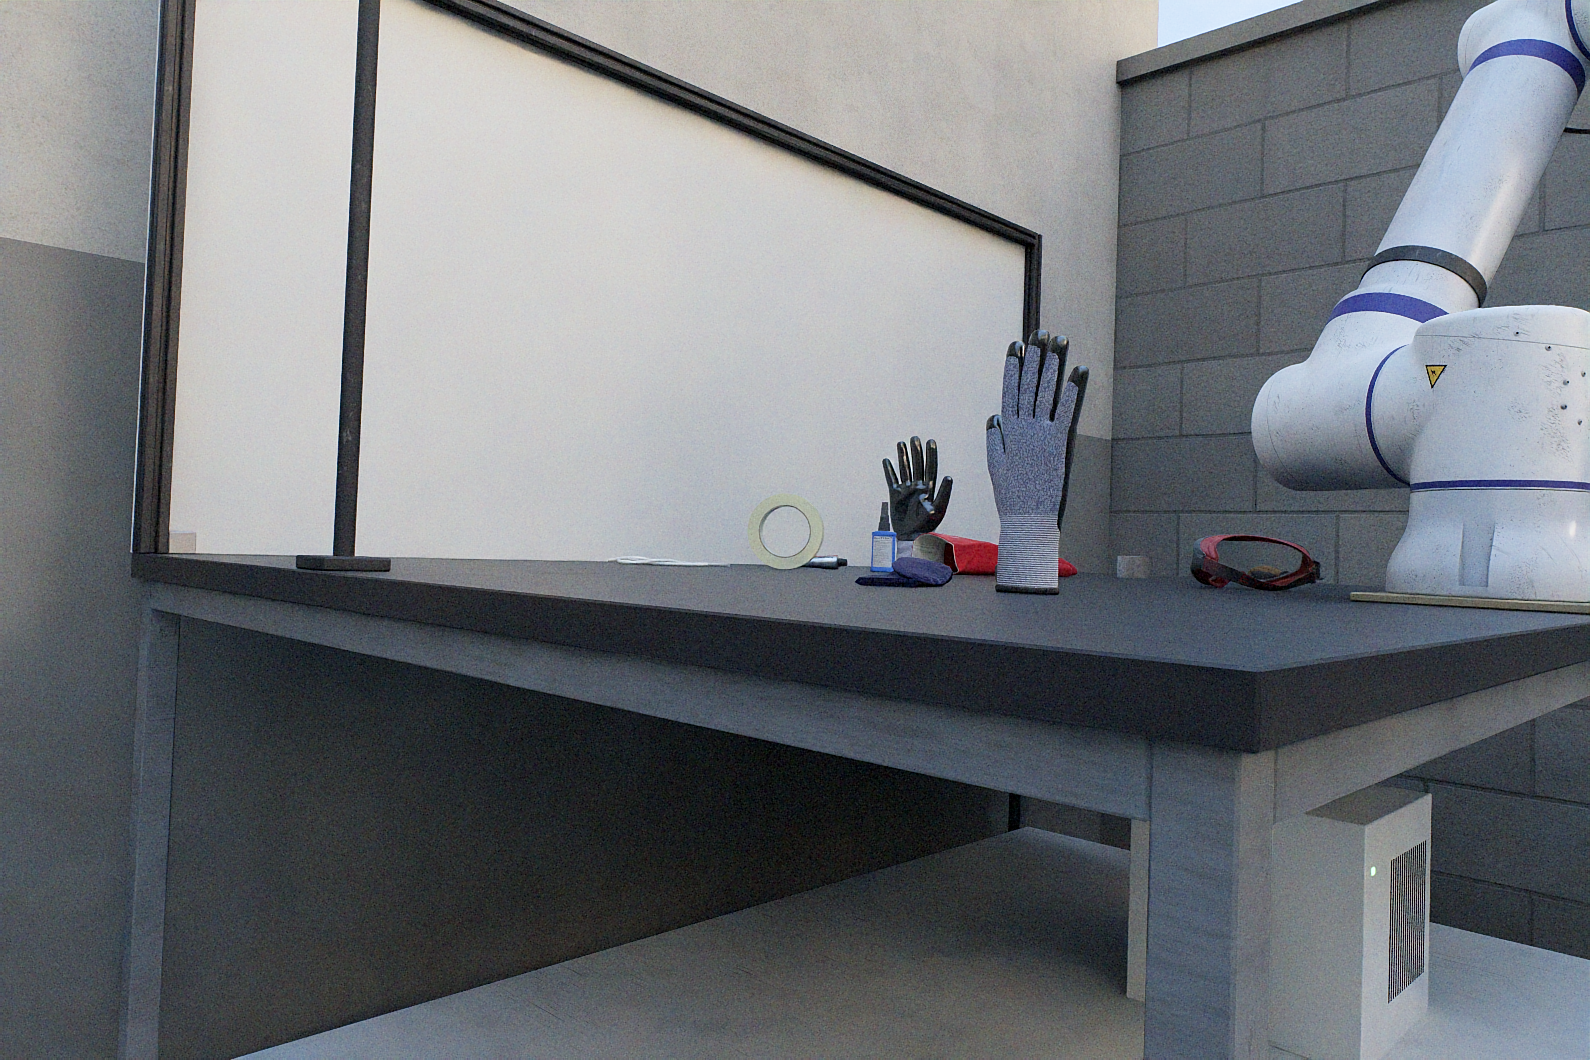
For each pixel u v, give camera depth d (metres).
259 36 1.372
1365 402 1.174
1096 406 2.987
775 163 2.025
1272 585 1.405
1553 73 1.319
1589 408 1.048
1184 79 2.934
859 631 0.491
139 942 1.244
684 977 1.609
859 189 2.196
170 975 1.410
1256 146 2.785
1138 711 0.396
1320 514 2.632
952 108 2.536
